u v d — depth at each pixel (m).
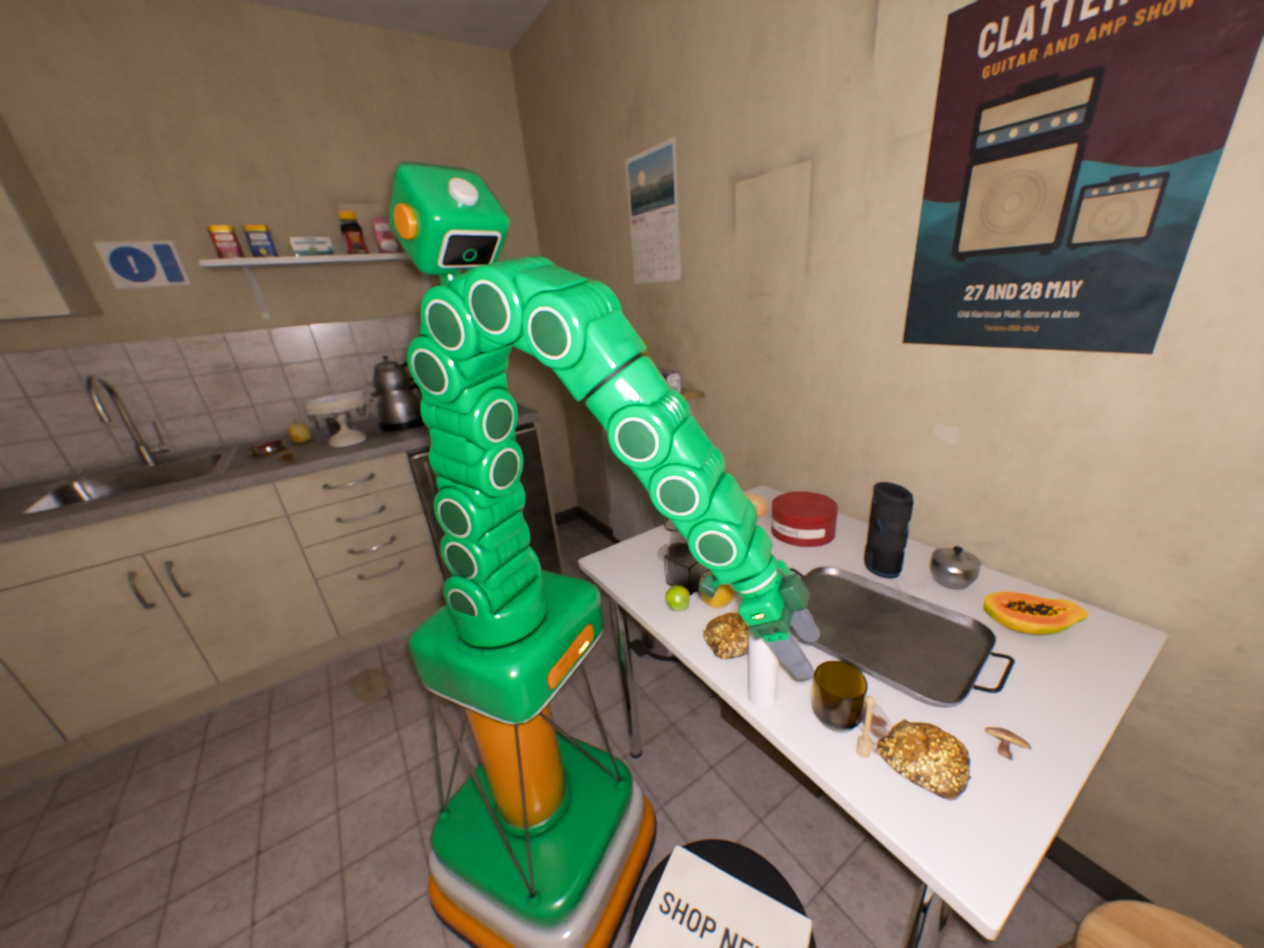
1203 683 0.841
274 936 1.149
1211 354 0.725
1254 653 0.779
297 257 1.791
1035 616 0.852
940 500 1.133
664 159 1.558
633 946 0.729
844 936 1.064
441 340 0.583
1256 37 0.617
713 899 0.777
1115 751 0.983
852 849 1.222
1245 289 0.682
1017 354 0.926
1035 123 0.810
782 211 1.258
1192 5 0.649
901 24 0.926
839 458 1.333
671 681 1.787
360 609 1.974
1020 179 0.847
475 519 0.725
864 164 1.056
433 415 0.683
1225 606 0.790
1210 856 0.903
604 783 1.174
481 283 0.514
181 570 1.601
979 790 0.626
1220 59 0.644
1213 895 0.917
